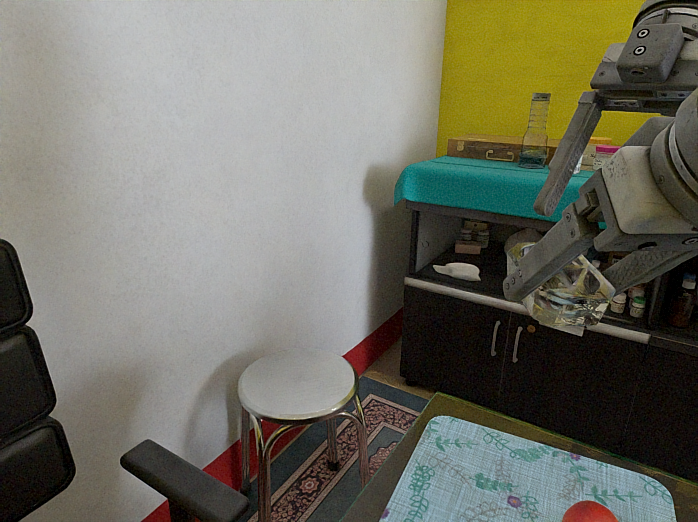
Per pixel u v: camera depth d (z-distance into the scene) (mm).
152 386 1137
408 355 1962
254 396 1167
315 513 1429
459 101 2202
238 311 1344
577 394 1624
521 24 1972
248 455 1435
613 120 1900
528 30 1965
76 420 987
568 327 1570
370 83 1697
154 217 1049
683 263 1896
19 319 736
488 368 1779
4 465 723
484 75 2110
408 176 1681
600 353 1541
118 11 893
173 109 1035
